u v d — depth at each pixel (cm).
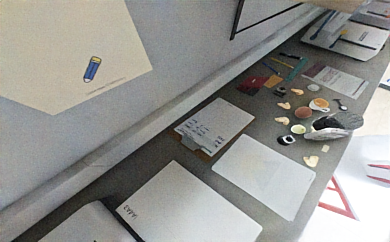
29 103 16.4
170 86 35.3
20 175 23.3
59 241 28.1
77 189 34.4
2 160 19.3
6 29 11.4
